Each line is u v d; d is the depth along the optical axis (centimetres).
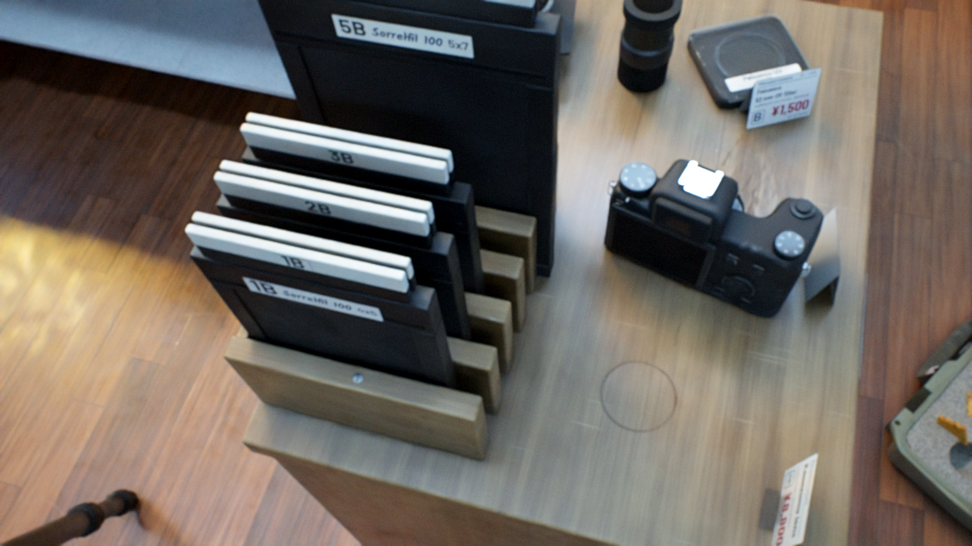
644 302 52.9
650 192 48.7
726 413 48.9
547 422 49.3
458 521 56.7
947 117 157.9
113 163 165.8
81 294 150.6
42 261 154.9
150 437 135.7
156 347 144.1
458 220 39.4
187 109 171.8
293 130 37.8
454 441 46.3
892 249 144.3
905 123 157.9
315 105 44.5
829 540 44.9
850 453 47.2
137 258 153.8
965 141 154.8
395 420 45.9
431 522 60.1
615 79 62.6
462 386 46.6
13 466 134.8
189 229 35.2
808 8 65.0
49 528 92.3
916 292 139.9
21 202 162.3
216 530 127.3
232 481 131.1
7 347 146.0
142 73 177.9
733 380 49.9
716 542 45.2
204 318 146.4
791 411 48.7
